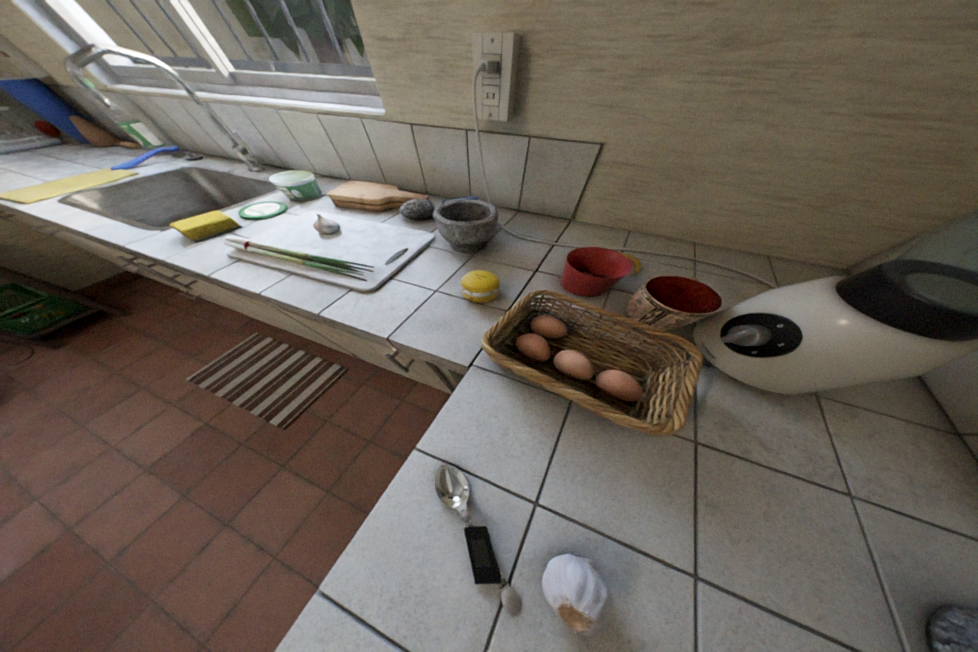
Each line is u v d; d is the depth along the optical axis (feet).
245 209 1.992
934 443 0.890
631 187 1.625
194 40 1.962
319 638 0.587
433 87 1.530
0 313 4.111
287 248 1.612
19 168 2.610
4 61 2.854
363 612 0.614
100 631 2.256
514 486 0.791
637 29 1.064
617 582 0.653
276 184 2.004
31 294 4.407
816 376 0.814
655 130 1.332
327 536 2.702
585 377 0.939
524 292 1.402
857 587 0.652
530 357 1.008
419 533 0.713
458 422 0.922
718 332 1.028
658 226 1.789
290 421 3.492
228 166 2.713
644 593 0.641
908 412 0.965
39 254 4.397
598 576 0.592
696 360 0.856
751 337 0.857
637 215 1.774
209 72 2.168
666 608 0.624
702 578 0.662
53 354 4.201
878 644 0.590
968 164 1.062
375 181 2.368
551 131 1.510
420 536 0.709
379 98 1.829
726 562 0.681
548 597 0.578
